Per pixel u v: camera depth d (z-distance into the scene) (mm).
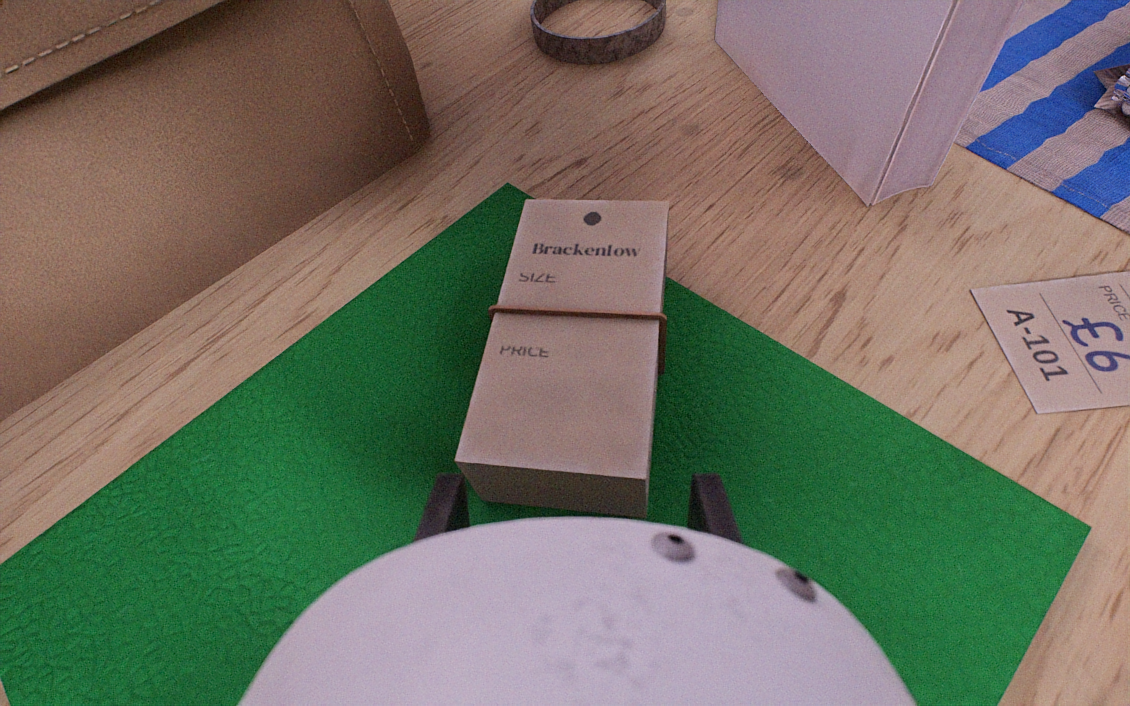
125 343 214
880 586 137
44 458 190
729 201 219
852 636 57
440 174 247
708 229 212
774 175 223
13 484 186
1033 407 161
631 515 151
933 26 159
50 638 153
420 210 236
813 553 143
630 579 54
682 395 171
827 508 148
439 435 173
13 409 201
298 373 191
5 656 152
